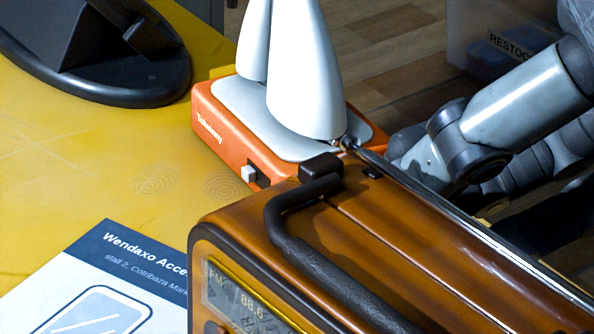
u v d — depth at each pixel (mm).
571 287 582
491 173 660
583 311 578
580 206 721
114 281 792
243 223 624
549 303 588
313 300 589
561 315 582
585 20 627
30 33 962
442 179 669
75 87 935
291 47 825
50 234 825
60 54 939
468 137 654
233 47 992
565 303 588
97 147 894
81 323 764
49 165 878
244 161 855
